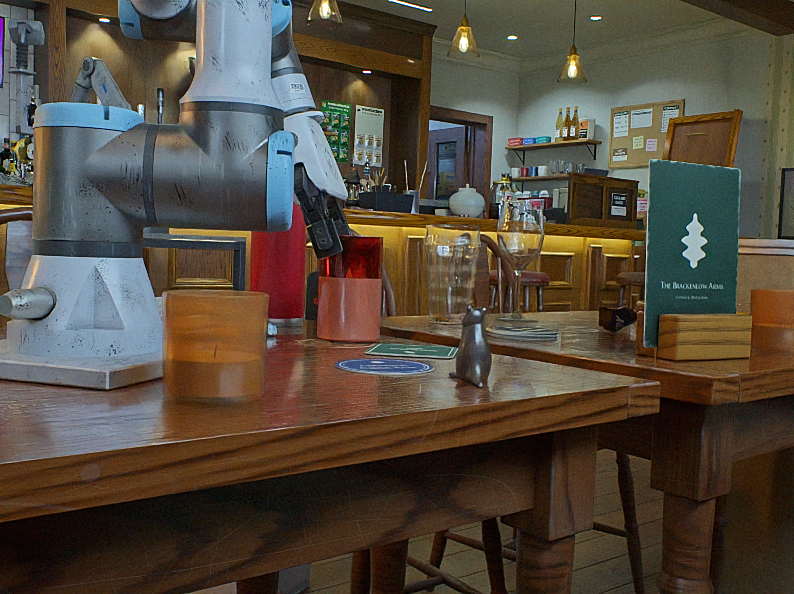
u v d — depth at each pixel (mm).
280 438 520
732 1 5520
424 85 7041
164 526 533
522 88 8239
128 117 710
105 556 510
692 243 975
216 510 556
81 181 690
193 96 704
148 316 723
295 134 982
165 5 869
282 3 904
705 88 6716
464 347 726
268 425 526
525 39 7366
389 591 1320
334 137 6877
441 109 7650
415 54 6971
